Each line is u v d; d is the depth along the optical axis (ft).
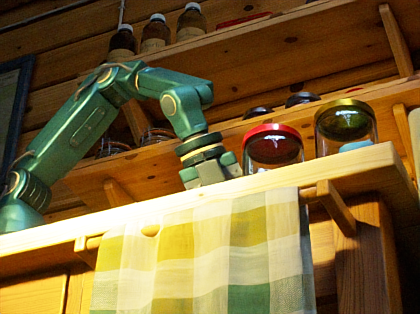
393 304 3.186
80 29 8.298
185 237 3.303
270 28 6.360
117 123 7.189
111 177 6.248
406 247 3.744
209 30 7.560
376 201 3.410
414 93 5.526
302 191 3.224
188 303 3.147
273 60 6.607
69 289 3.820
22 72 8.169
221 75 6.741
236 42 6.474
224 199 3.542
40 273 3.923
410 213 3.554
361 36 6.398
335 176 3.389
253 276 3.095
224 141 5.922
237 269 3.117
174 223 3.350
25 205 4.716
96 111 4.914
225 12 7.611
